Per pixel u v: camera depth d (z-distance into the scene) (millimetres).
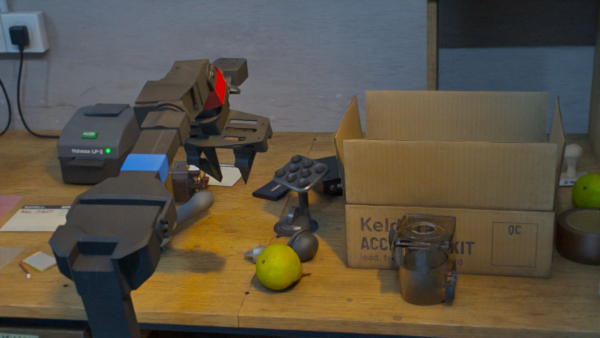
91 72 2041
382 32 1883
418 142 1270
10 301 1354
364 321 1246
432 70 1704
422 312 1256
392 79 1920
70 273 839
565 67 1845
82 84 2057
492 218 1303
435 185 1298
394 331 1244
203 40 1962
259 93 1988
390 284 1335
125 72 2026
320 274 1376
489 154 1255
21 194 1745
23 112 2114
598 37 1754
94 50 2018
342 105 1964
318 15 1894
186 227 1562
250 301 1312
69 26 2006
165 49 1986
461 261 1342
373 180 1315
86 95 2066
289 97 1979
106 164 1730
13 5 2010
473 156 1262
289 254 1312
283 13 1906
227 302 1313
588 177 1500
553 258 1381
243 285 1357
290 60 1944
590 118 1838
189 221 1584
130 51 2003
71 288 1380
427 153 1275
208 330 1351
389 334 1248
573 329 1195
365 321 1246
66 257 799
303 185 1464
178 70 1076
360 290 1323
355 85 1940
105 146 1715
